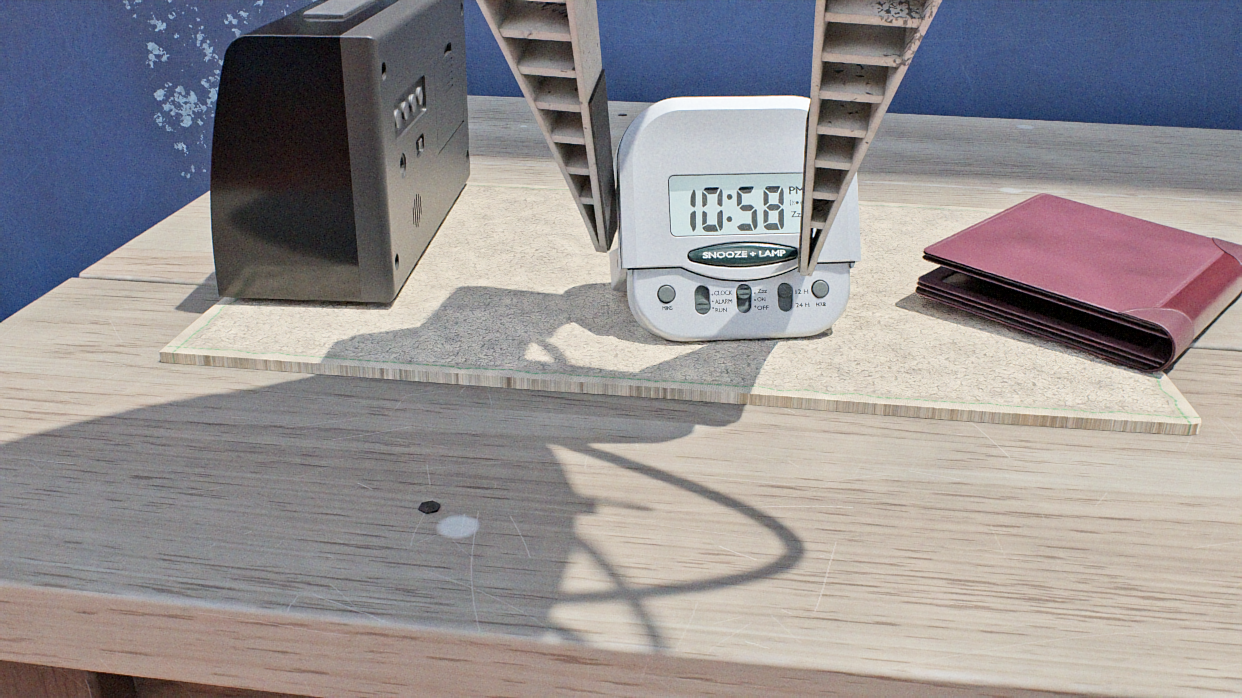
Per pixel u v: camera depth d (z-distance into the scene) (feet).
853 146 1.148
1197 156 2.162
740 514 1.001
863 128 1.099
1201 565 0.937
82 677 1.073
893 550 0.953
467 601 0.884
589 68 1.140
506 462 1.078
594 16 1.133
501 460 1.081
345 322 1.342
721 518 0.995
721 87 2.578
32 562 0.920
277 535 0.962
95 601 0.891
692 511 1.005
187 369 1.252
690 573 0.921
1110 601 0.892
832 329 1.340
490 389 1.217
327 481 1.042
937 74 2.506
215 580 0.903
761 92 2.570
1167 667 0.820
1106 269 1.365
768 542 0.962
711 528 0.981
